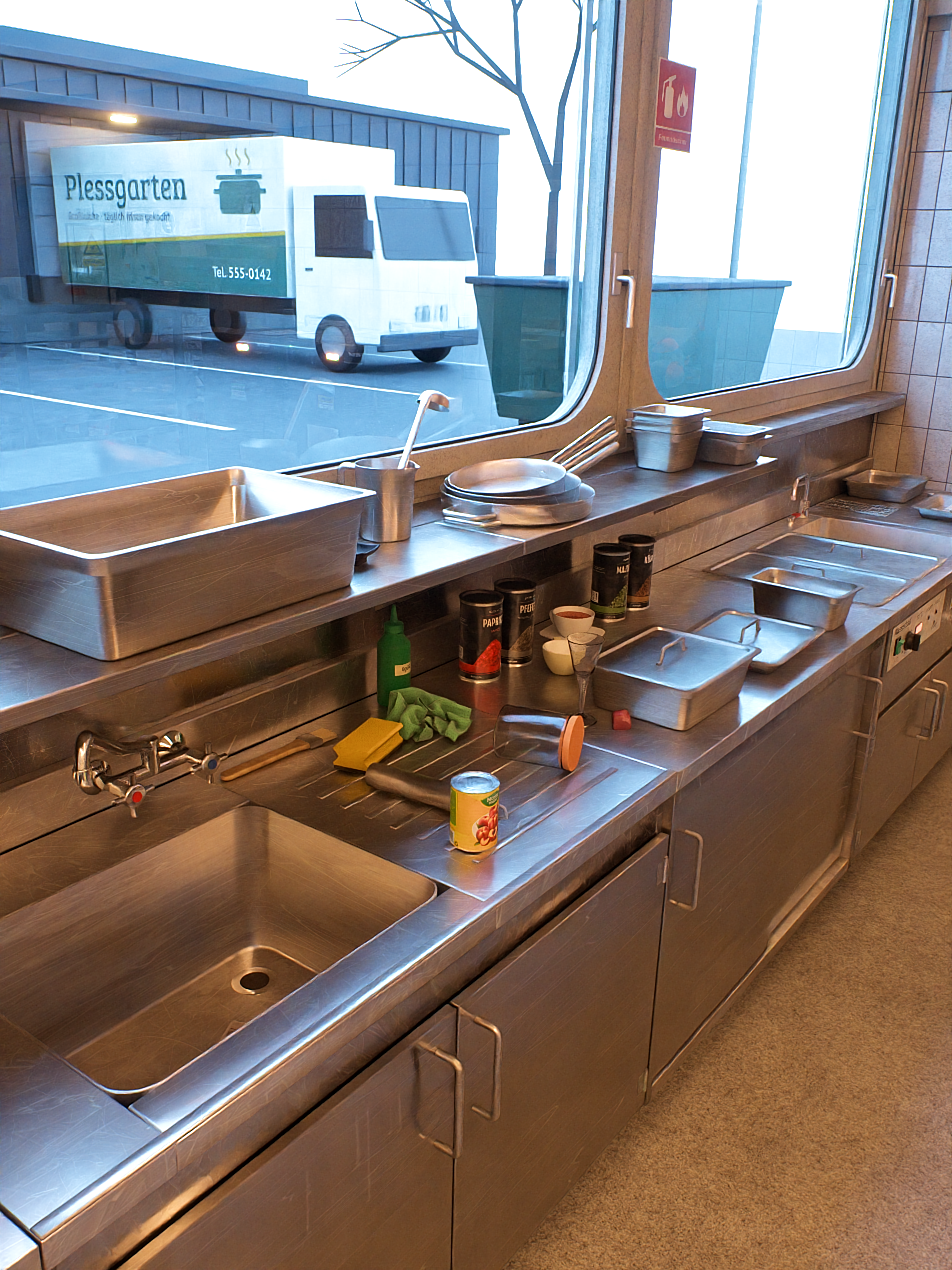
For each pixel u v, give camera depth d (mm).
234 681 2030
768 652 2522
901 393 4505
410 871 1673
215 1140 1205
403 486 2015
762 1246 2128
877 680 2900
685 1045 2386
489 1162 1751
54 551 1373
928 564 3427
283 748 2039
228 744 2019
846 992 2870
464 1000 1579
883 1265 2095
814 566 3240
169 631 1486
